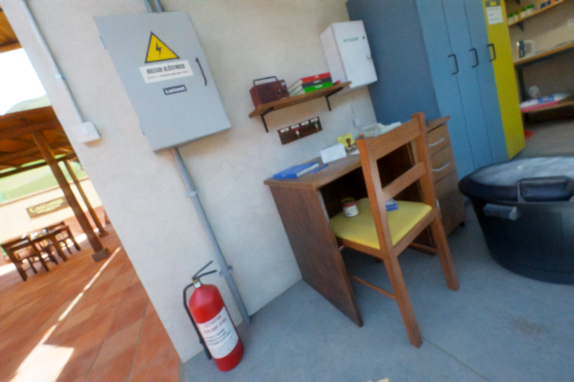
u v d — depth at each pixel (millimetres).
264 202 1339
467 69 1515
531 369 671
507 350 735
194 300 966
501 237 961
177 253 1124
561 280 863
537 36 2628
